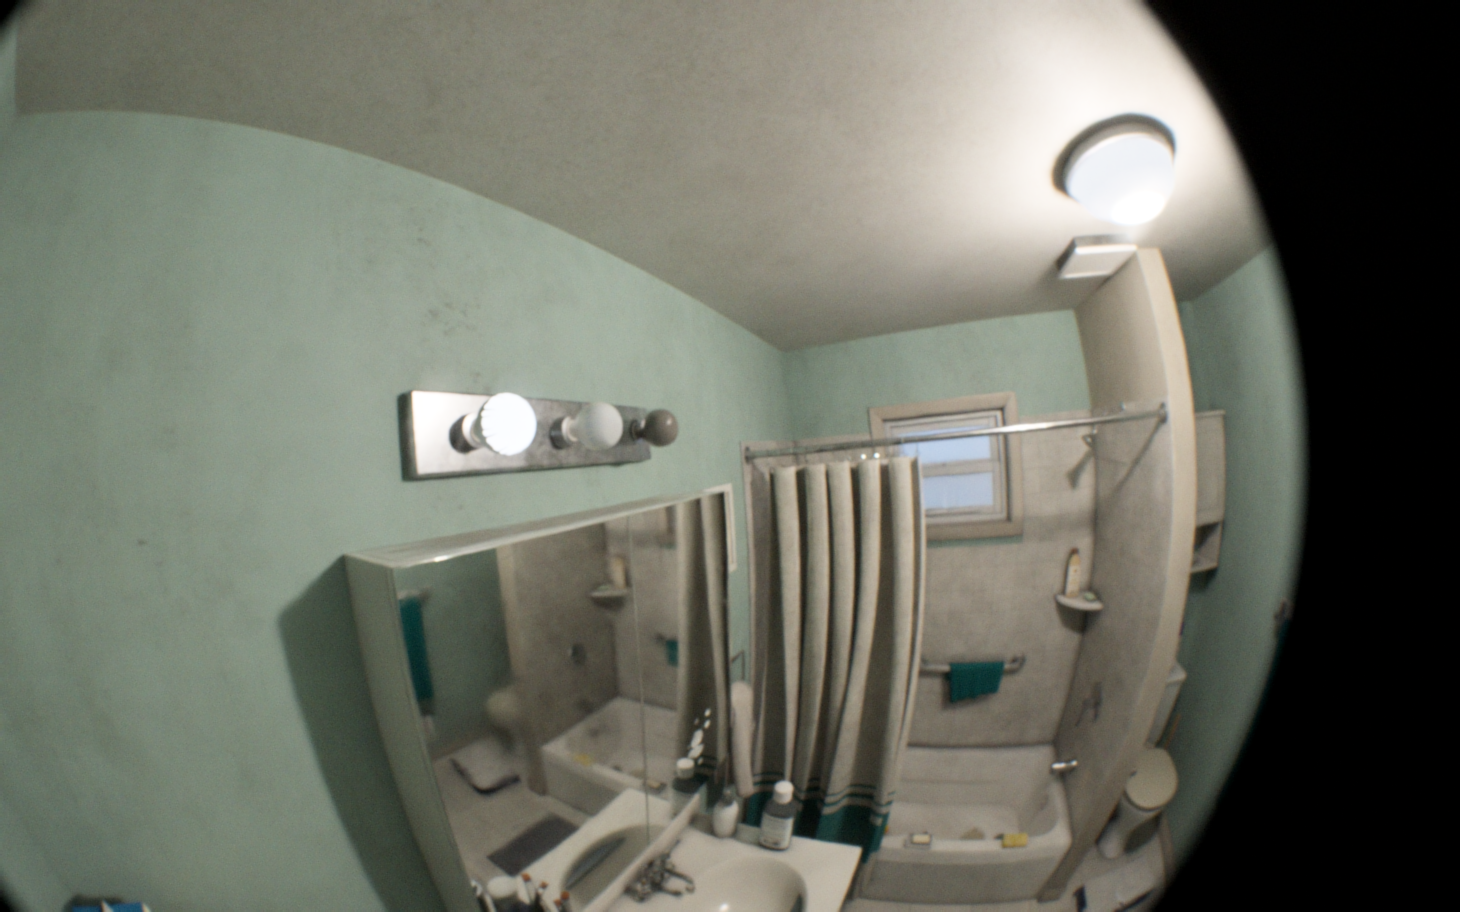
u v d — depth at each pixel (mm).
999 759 1171
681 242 910
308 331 458
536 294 762
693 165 625
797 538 1327
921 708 1552
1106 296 734
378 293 532
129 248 277
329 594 457
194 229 337
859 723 1171
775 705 1398
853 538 1276
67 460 235
